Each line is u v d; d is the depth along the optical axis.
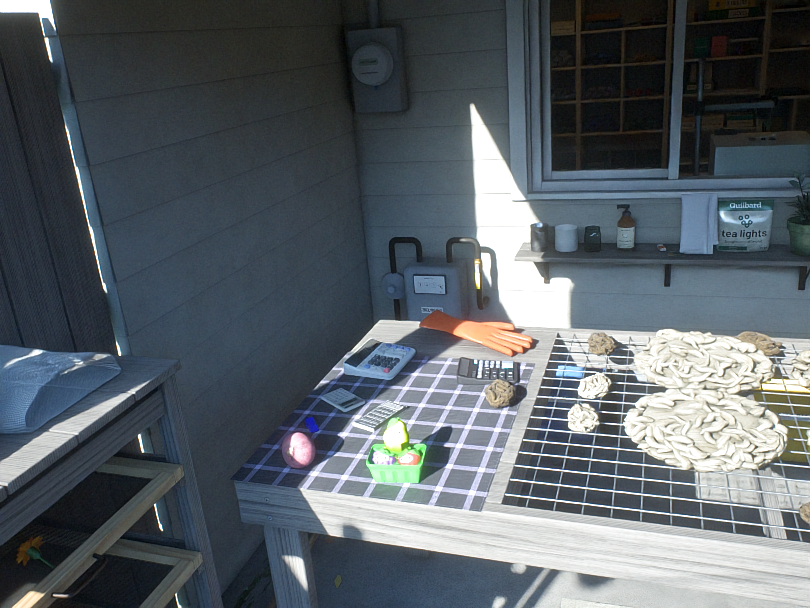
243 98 2.442
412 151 3.286
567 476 2.904
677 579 1.279
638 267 3.155
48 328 1.718
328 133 3.074
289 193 2.766
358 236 3.436
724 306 3.098
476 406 1.734
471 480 1.452
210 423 2.324
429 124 3.217
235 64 2.385
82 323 1.820
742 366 1.641
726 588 1.255
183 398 2.184
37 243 1.678
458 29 3.040
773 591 1.229
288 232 2.771
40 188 1.681
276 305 2.709
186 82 2.140
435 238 3.401
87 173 1.800
